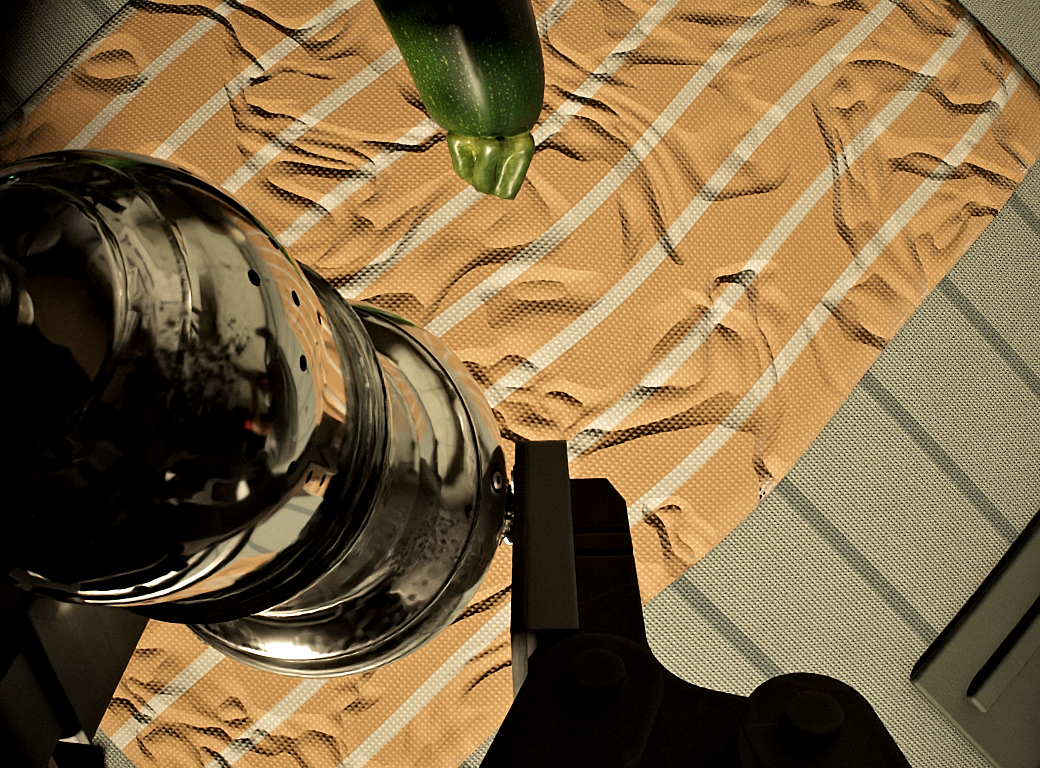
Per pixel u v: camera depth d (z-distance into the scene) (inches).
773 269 11.86
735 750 2.78
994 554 11.61
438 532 3.79
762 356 11.74
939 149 12.11
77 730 3.57
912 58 12.24
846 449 11.70
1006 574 11.36
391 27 7.77
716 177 11.99
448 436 3.90
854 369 11.75
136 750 11.00
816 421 11.67
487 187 8.69
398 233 11.80
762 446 11.62
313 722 11.12
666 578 11.42
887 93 12.18
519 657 3.24
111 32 11.97
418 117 11.96
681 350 11.73
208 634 3.73
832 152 12.06
